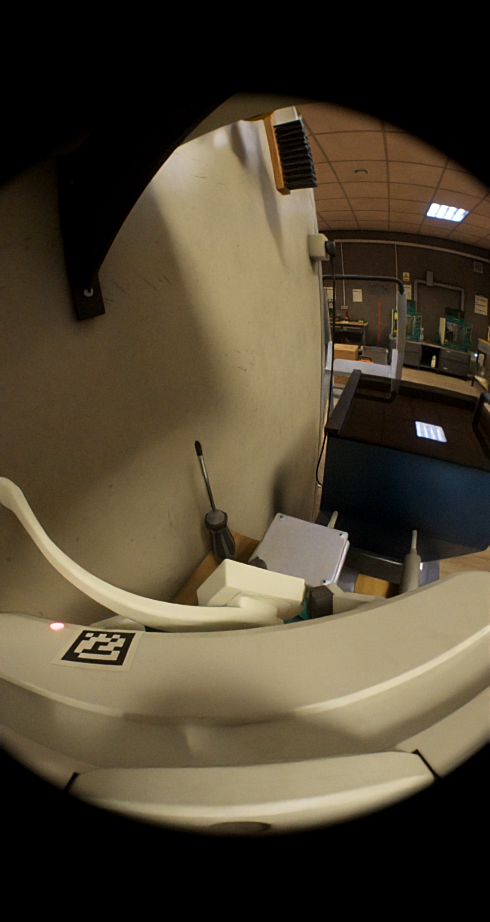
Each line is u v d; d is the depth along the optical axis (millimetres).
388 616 59
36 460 143
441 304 3372
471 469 238
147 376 219
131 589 250
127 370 198
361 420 595
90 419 178
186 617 82
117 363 187
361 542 471
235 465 405
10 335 104
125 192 77
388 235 3107
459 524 282
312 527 258
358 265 3833
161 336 219
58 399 150
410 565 274
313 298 594
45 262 103
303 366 611
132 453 224
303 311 542
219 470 366
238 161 203
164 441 258
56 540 165
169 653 55
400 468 298
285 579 116
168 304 214
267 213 308
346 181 1547
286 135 168
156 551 279
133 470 229
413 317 3615
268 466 531
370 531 402
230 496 412
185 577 342
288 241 398
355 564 525
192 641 61
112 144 53
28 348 118
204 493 344
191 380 273
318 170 1400
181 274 214
